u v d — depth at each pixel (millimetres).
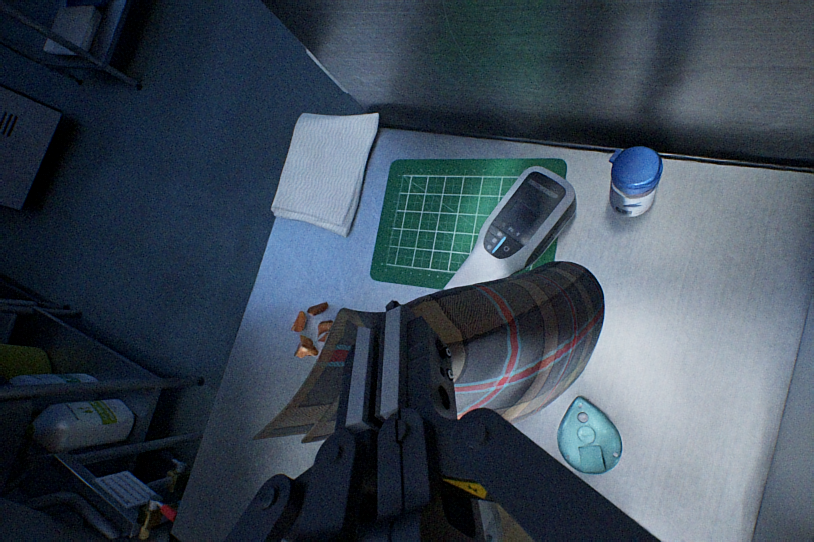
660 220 447
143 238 1992
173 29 2221
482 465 77
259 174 1762
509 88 455
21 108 2135
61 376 1551
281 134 1754
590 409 423
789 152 416
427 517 74
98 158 2278
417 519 72
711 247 423
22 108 2137
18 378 1451
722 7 283
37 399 1432
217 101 1962
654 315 432
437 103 539
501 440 78
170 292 1846
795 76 321
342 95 1659
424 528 71
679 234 437
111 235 2099
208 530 606
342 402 116
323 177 636
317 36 470
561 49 371
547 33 357
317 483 94
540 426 456
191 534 617
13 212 2542
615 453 407
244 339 646
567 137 523
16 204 2217
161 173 2031
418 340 116
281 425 179
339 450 96
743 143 425
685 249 432
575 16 329
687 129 430
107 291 2027
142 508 898
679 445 404
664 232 443
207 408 1636
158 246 1937
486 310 176
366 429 104
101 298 2036
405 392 105
